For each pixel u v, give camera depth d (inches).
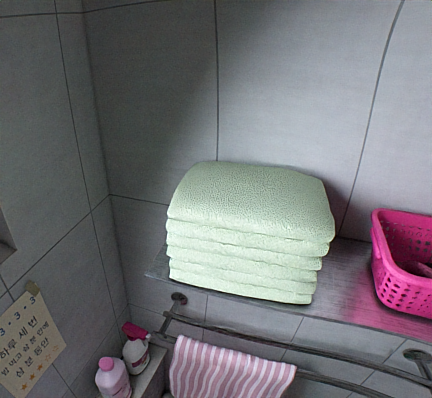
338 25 12.41
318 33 13.12
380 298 12.97
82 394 28.14
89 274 26.06
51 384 22.77
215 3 14.89
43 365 21.47
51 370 22.59
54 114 18.78
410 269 12.64
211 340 31.70
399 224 14.69
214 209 14.22
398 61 11.88
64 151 20.42
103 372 26.16
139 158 23.40
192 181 17.04
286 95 15.91
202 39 16.49
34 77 16.49
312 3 12.46
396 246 15.09
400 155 13.92
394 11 11.06
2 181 15.96
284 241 12.91
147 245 28.12
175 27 16.80
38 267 19.84
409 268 12.65
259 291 14.83
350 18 11.97
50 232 20.50
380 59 12.22
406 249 14.82
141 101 20.73
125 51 19.18
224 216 13.72
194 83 18.29
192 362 24.70
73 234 23.01
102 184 25.61
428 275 11.87
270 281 14.29
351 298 13.86
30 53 15.72
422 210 14.62
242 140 18.79
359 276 15.08
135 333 29.71
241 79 16.75
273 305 14.65
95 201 25.08
